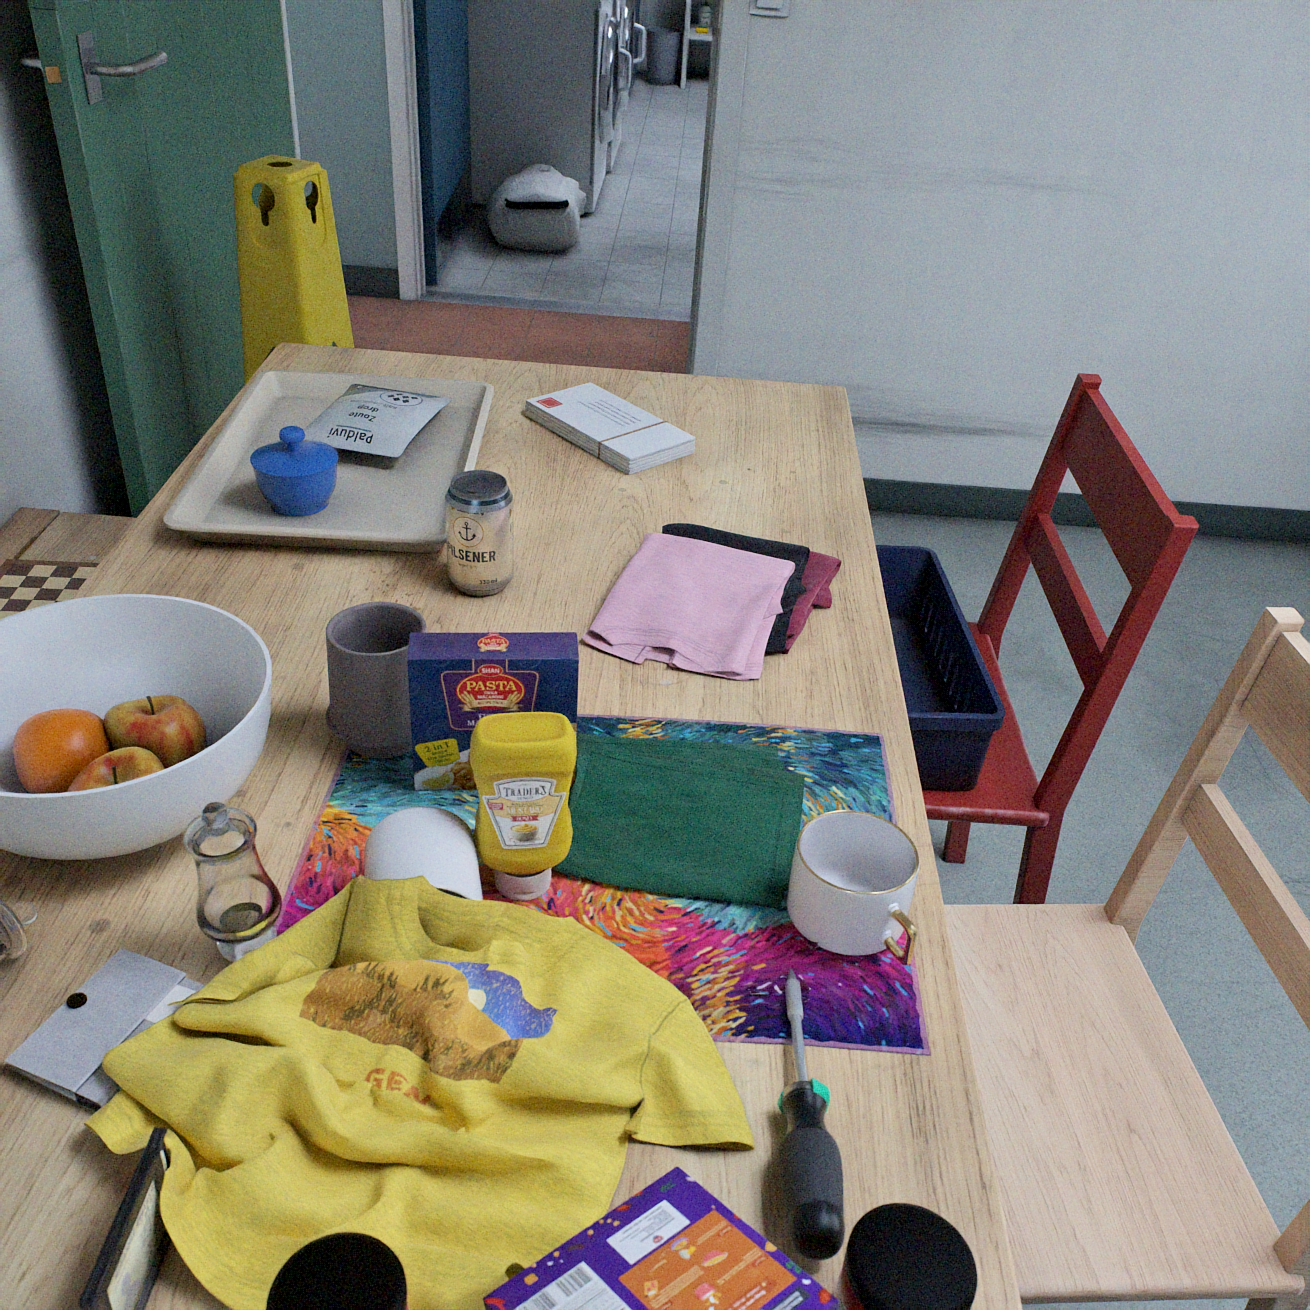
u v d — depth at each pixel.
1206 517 3.080
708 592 1.262
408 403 1.559
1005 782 1.566
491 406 1.665
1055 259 2.761
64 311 2.069
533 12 4.637
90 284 1.941
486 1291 0.664
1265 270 2.755
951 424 2.985
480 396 1.648
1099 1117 1.174
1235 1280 1.055
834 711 1.158
